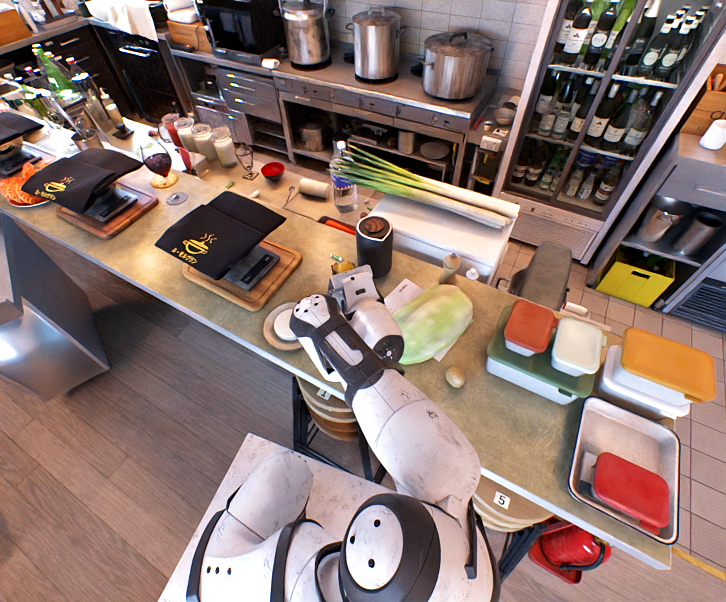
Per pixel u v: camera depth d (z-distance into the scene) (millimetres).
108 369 2090
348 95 2508
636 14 1515
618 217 2203
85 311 2104
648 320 2185
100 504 1674
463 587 357
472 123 2304
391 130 2860
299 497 602
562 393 812
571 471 757
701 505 1596
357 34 2269
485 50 2071
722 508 1587
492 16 2280
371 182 1235
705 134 1600
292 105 3016
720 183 1593
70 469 1772
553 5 1617
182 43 2971
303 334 649
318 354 646
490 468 801
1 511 1671
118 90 3678
